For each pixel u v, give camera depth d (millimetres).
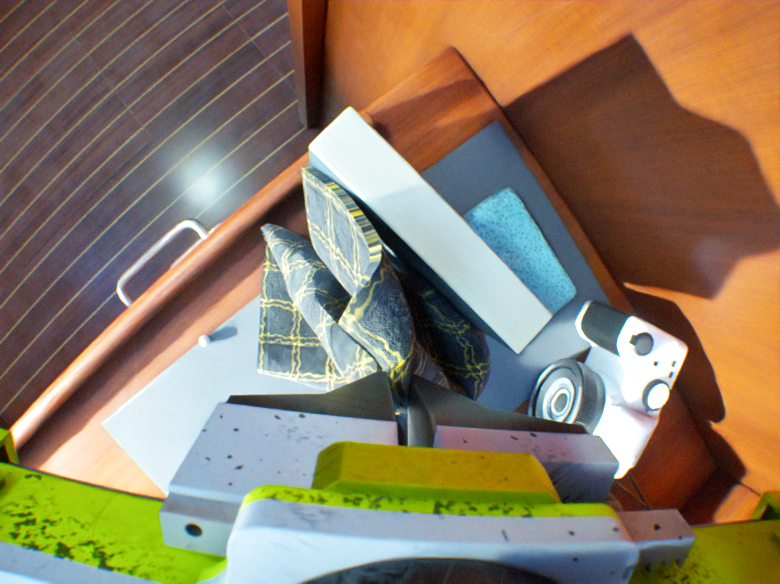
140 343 325
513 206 329
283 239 287
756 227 201
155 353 328
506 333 179
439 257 171
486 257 174
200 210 1066
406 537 53
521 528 56
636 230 306
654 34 177
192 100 1027
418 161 341
